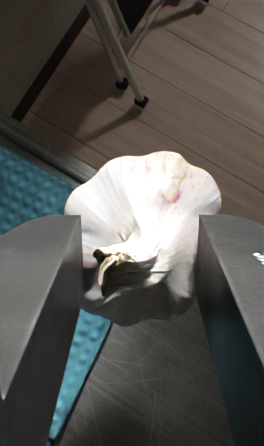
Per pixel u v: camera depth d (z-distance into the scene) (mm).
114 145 1183
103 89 1217
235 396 73
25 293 76
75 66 1231
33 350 65
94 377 256
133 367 257
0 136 286
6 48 965
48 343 76
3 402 51
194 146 1182
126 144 1183
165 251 113
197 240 123
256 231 105
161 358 258
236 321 72
